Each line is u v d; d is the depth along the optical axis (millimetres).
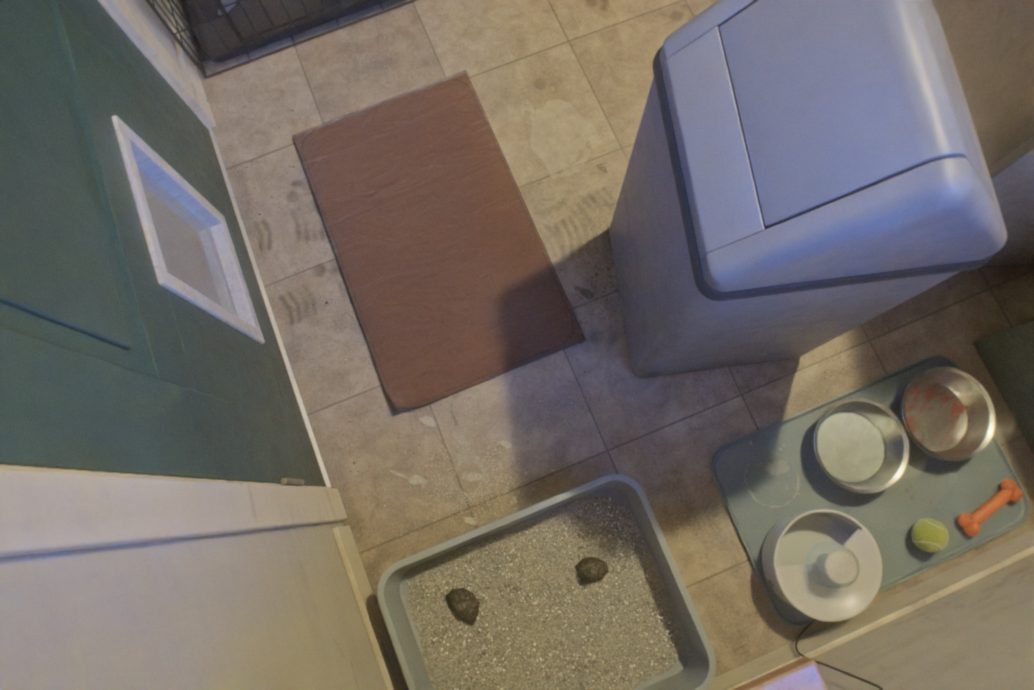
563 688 1260
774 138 751
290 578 1004
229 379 1090
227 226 1421
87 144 923
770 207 752
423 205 1531
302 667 918
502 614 1290
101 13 1145
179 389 893
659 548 1239
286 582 984
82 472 615
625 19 1633
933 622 1158
